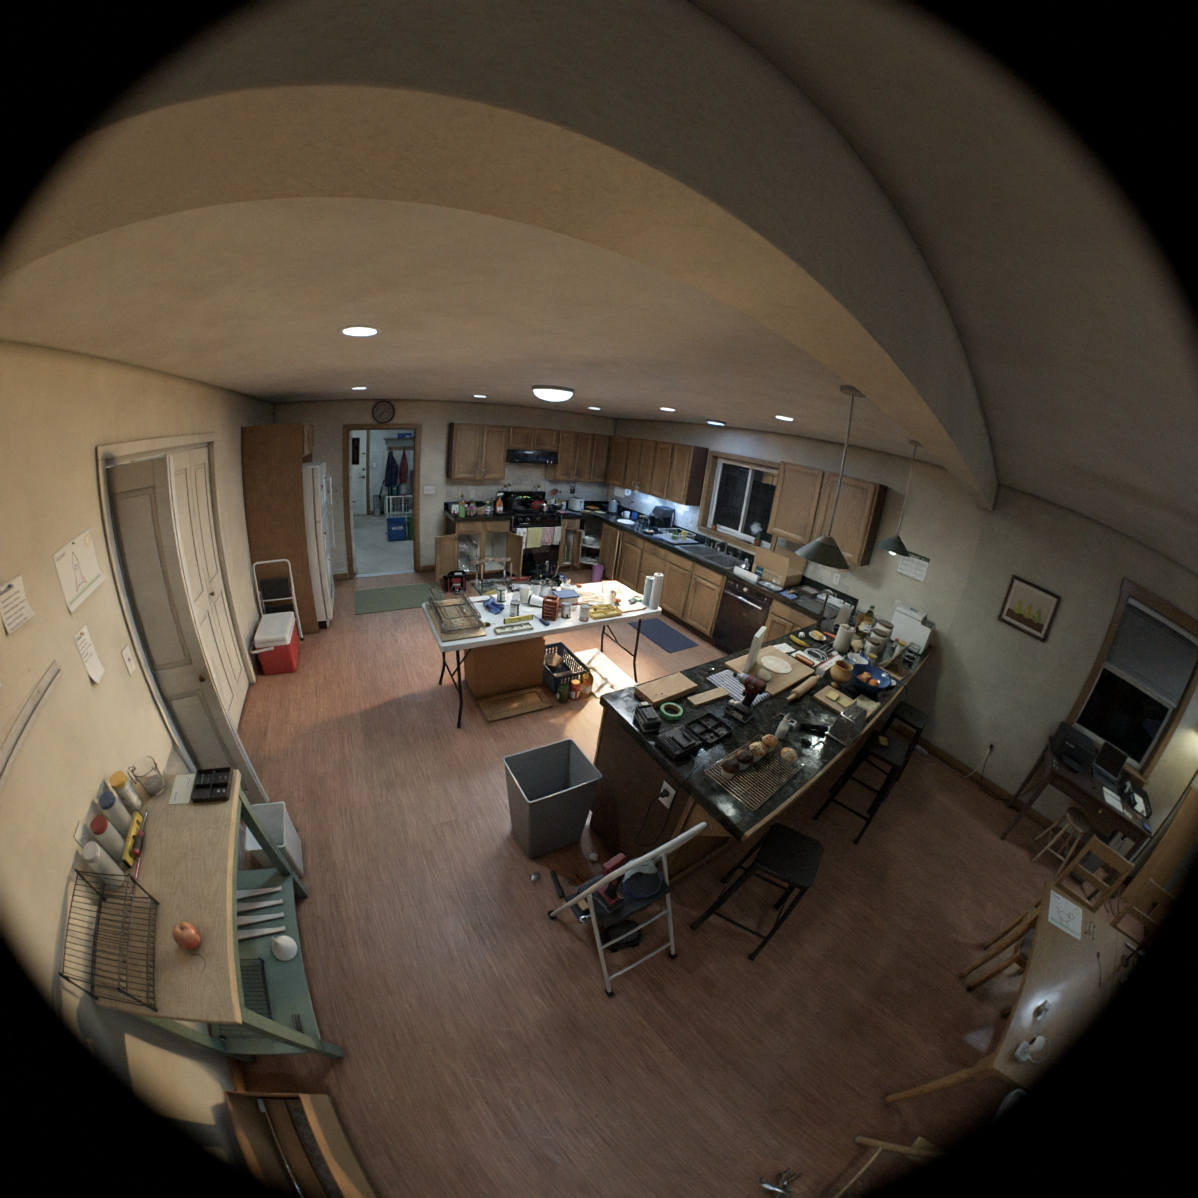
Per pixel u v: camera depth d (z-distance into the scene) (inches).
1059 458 30.30
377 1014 34.23
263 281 23.23
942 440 24.43
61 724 17.90
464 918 56.44
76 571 24.92
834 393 56.27
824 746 60.58
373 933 48.74
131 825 23.13
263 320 34.15
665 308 36.32
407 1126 16.31
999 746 78.45
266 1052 16.71
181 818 29.51
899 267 11.23
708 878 68.81
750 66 4.33
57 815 12.17
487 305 40.00
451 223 20.04
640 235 8.68
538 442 214.89
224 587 92.08
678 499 193.07
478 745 102.79
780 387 64.19
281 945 33.53
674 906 62.61
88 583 27.70
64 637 21.45
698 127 5.11
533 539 217.13
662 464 200.07
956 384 20.70
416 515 206.94
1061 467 33.08
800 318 12.24
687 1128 19.42
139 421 38.96
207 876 24.71
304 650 130.04
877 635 94.33
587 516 234.35
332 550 188.96
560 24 2.58
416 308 39.85
